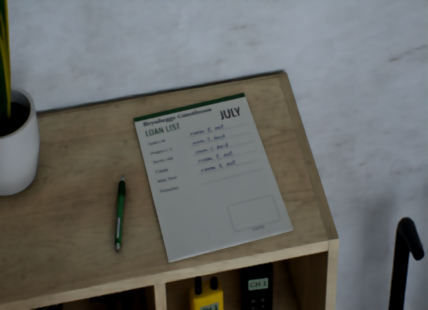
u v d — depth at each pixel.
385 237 2.191
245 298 1.864
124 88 1.866
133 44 1.822
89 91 1.854
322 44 1.904
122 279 1.584
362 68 1.951
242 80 1.892
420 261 2.249
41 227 1.660
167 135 1.792
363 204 2.129
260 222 1.650
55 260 1.613
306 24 1.875
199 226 1.648
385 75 1.970
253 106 1.843
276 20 1.857
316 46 1.904
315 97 1.963
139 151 1.773
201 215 1.664
